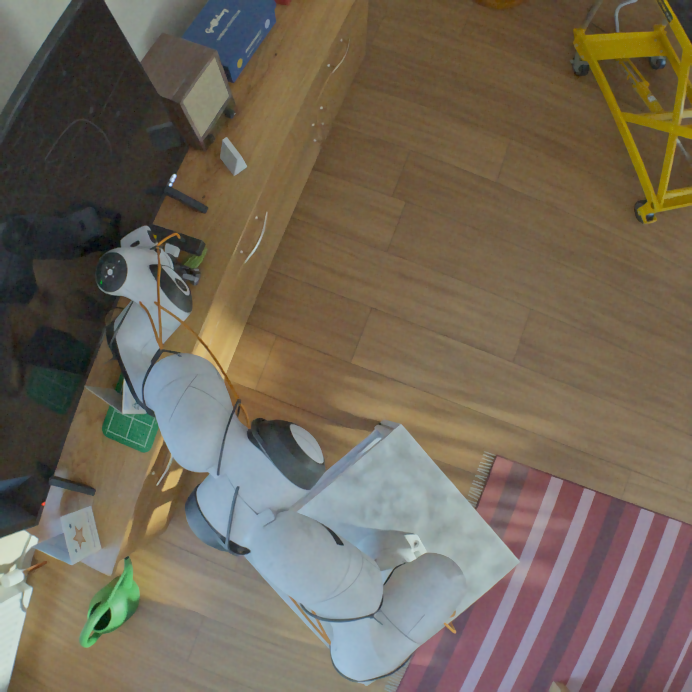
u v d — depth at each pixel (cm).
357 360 170.7
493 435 167.9
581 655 158.8
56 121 70.1
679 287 172.5
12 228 70.5
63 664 160.1
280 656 160.8
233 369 170.7
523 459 167.0
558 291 172.6
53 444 106.0
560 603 161.1
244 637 161.5
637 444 166.9
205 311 119.9
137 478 116.1
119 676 159.8
